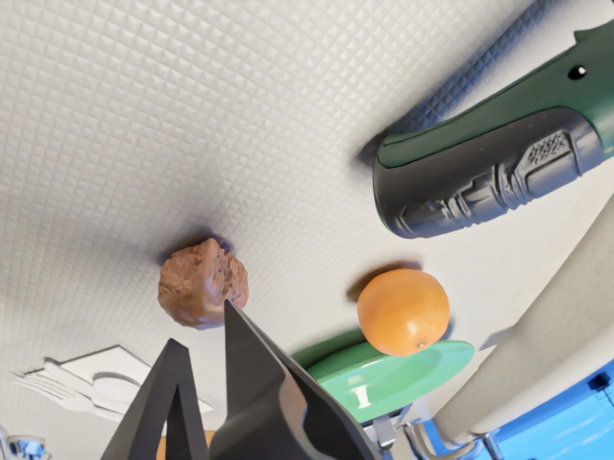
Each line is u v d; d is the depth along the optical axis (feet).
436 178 0.369
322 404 0.327
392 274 0.697
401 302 0.642
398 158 0.409
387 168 0.425
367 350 0.948
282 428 0.200
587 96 0.276
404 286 0.661
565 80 0.291
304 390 0.340
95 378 0.727
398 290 0.657
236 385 0.284
